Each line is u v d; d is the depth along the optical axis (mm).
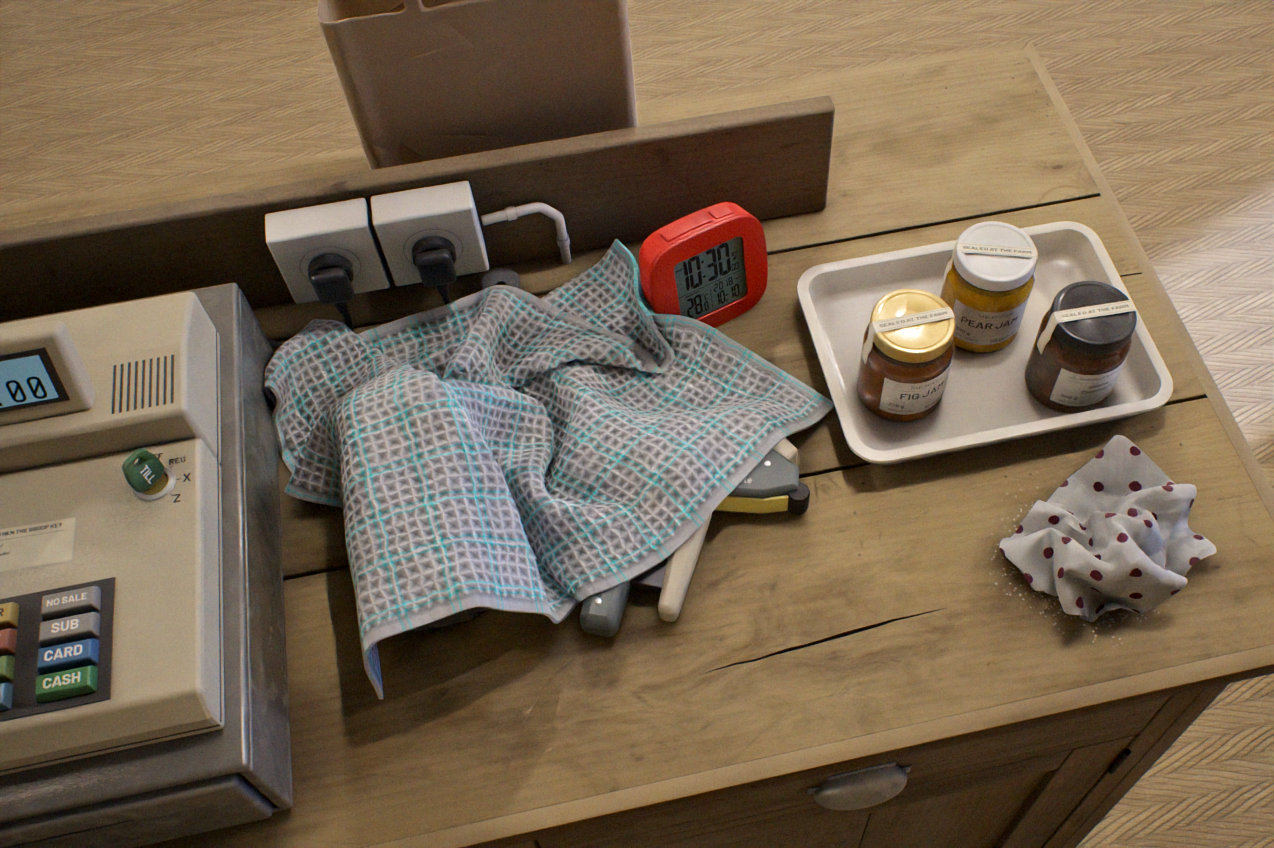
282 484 1033
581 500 988
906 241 1170
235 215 1032
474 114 1090
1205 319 2273
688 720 922
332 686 938
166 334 895
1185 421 1060
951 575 984
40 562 827
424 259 1040
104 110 2590
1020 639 954
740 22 2721
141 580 820
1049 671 940
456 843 875
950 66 1298
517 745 913
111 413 855
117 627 802
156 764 798
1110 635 955
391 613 851
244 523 898
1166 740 1190
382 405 929
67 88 2626
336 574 989
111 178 2485
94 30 2725
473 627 963
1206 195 2437
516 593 893
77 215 1196
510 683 938
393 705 930
